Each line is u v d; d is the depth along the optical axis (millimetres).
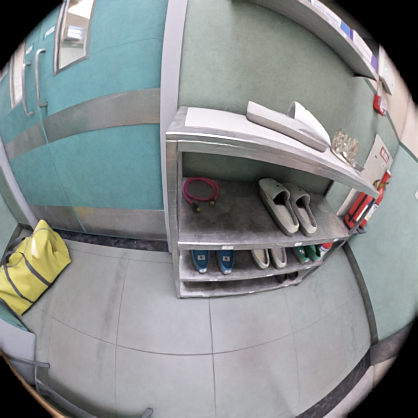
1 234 456
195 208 484
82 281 737
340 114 372
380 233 628
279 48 258
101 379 356
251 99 408
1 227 462
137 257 946
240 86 379
